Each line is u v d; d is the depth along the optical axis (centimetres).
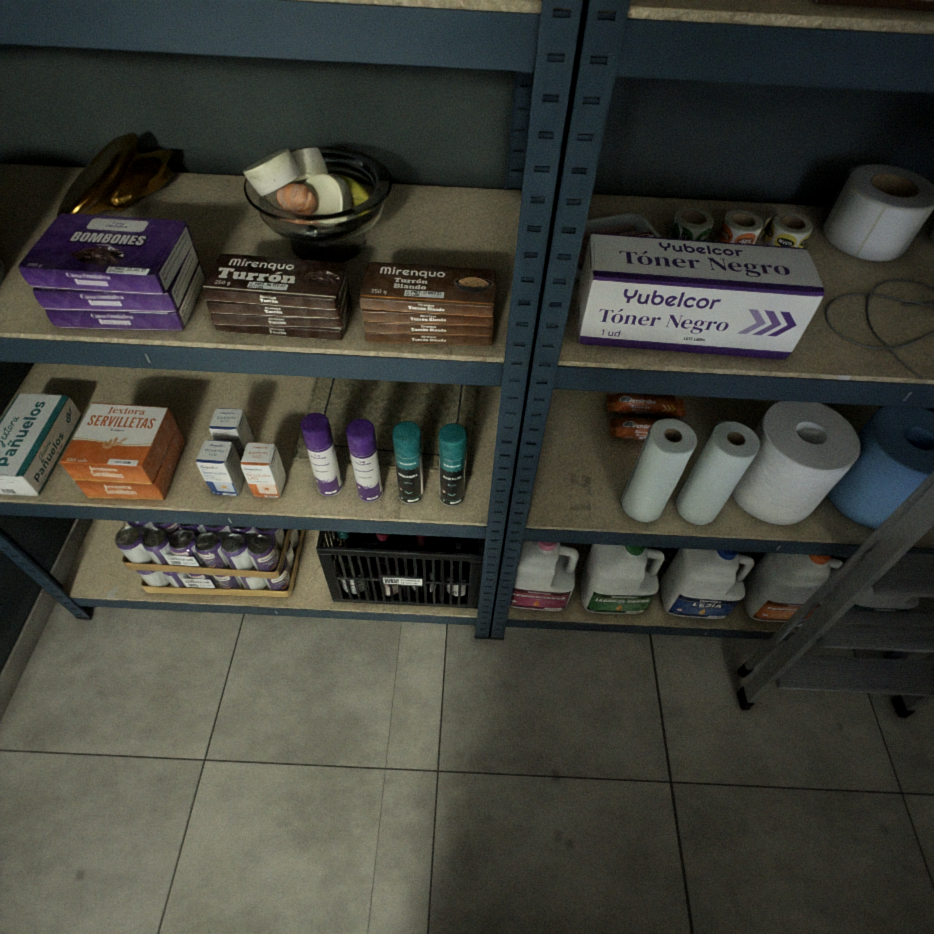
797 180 125.2
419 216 119.3
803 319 92.3
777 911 147.0
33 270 89.5
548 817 157.1
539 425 108.0
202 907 143.8
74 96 117.6
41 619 180.3
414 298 92.3
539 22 61.4
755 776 164.4
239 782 159.5
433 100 115.8
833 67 63.5
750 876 151.0
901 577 125.4
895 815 160.0
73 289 91.8
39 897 143.9
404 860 150.6
